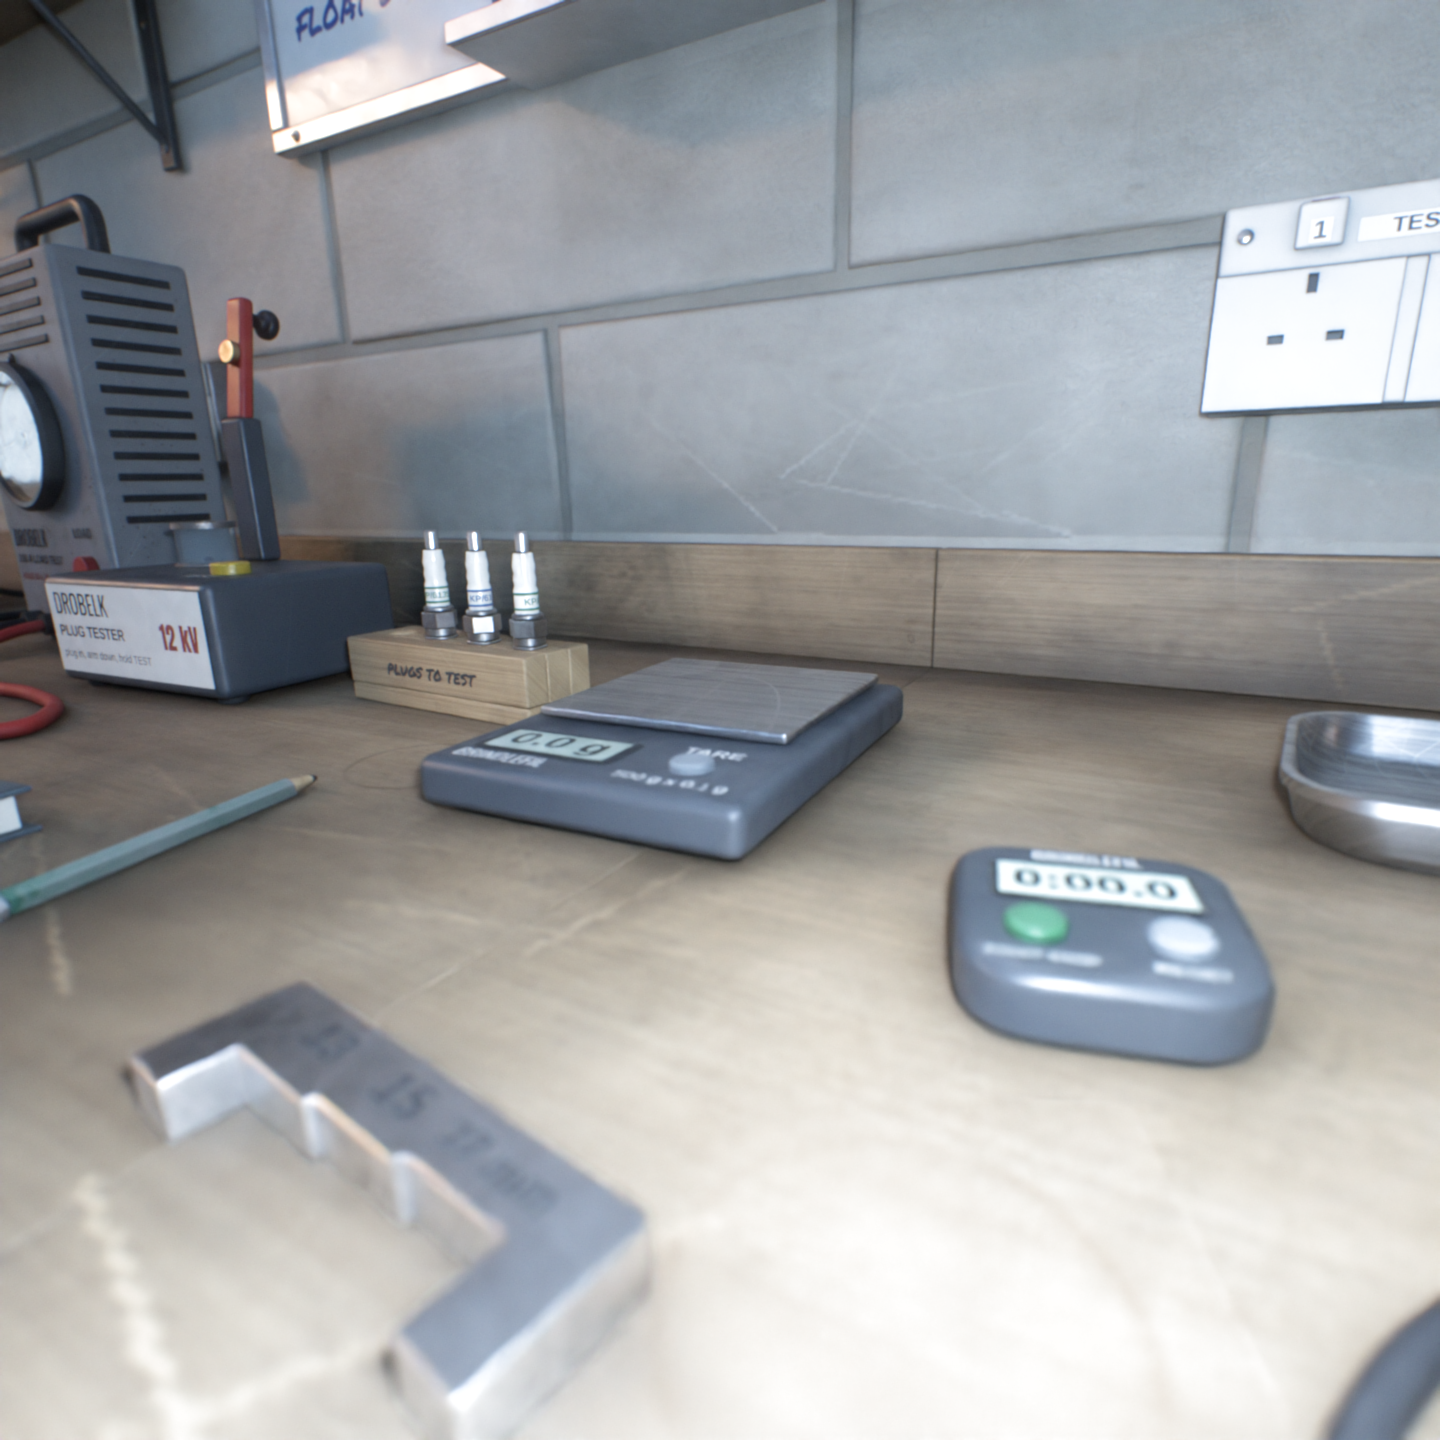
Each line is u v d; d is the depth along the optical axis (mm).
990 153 463
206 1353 113
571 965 204
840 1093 160
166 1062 153
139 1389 109
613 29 508
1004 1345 113
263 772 349
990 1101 157
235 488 553
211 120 748
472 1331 103
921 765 342
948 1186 138
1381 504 417
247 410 542
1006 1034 172
